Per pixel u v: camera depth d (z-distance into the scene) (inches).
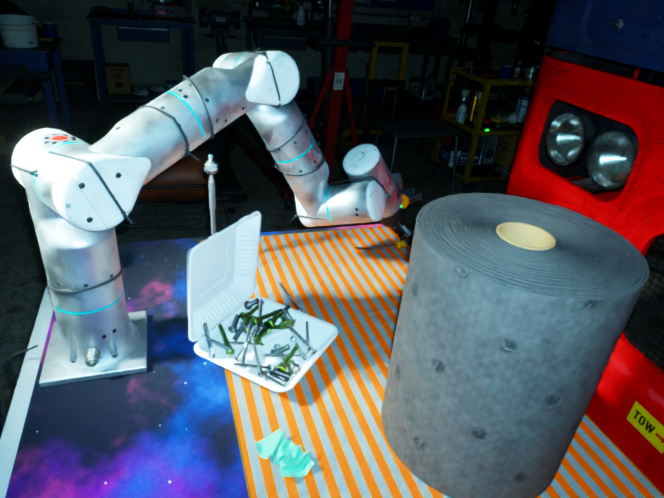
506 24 254.49
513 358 24.71
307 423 34.67
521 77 149.47
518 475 28.79
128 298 45.68
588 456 34.13
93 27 182.59
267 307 44.06
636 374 45.18
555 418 26.73
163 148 31.94
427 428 29.49
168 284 48.16
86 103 199.72
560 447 28.83
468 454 28.45
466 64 258.54
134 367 37.33
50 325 41.55
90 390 35.75
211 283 40.45
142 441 32.35
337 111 120.00
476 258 25.28
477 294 24.18
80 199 28.60
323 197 47.56
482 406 26.61
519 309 23.40
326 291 49.23
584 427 36.40
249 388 37.11
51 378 35.72
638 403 44.48
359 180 47.81
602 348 25.05
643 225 43.65
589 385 26.52
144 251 53.18
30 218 109.16
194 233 117.27
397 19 236.12
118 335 37.56
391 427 32.99
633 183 43.73
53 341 39.09
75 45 201.25
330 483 30.74
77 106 199.28
